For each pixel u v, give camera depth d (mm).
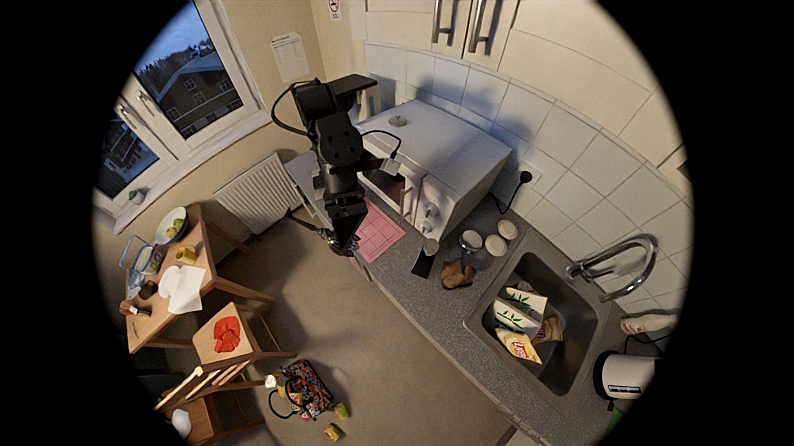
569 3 114
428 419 971
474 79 533
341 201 327
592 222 487
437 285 601
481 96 557
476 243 649
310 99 257
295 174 876
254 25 665
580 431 309
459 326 531
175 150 838
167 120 698
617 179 362
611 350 410
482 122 621
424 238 690
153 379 698
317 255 1620
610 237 451
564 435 315
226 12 529
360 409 1013
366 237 691
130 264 762
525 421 363
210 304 1339
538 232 695
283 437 863
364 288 1475
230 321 894
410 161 515
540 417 361
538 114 453
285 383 786
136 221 748
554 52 164
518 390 415
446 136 578
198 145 930
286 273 1529
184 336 1156
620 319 477
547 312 676
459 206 490
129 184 683
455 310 558
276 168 1330
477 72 508
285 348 1212
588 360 424
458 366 989
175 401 406
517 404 394
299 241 1690
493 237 665
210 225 1142
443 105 698
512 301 598
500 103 524
